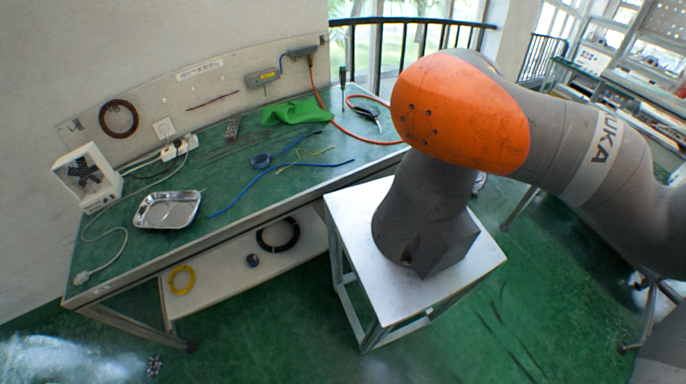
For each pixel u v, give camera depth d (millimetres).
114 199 653
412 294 493
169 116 823
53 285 829
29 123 471
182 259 568
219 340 1007
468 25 1456
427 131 284
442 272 524
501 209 1572
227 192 686
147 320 1021
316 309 1158
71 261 481
